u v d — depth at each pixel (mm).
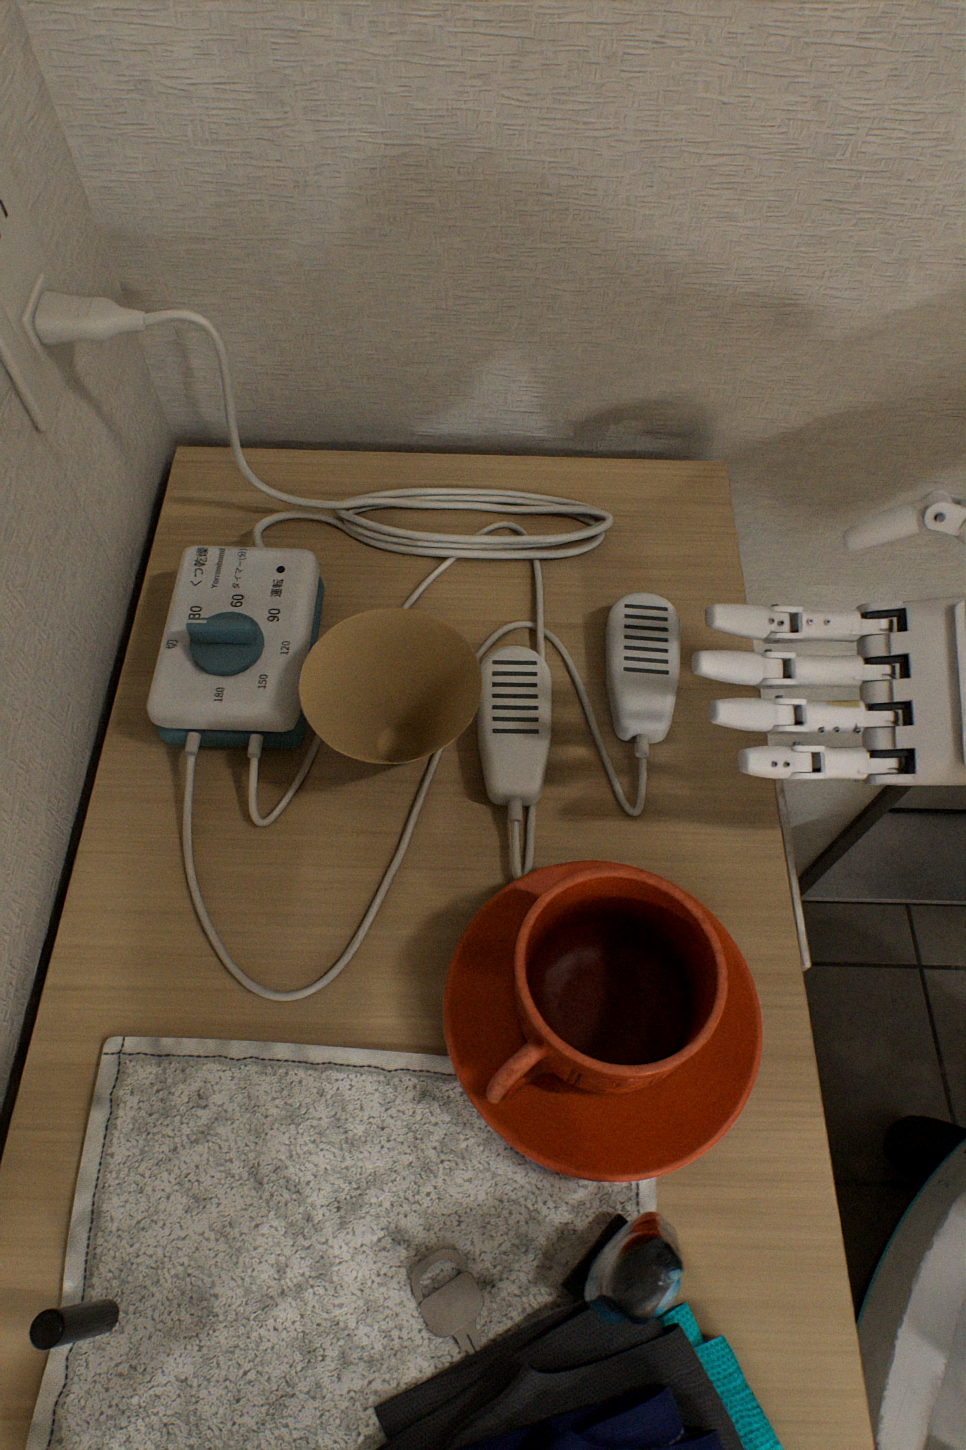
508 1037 407
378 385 585
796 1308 371
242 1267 371
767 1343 365
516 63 422
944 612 381
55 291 418
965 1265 924
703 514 575
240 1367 355
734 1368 352
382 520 568
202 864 458
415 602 538
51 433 448
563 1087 397
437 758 485
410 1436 342
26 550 426
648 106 437
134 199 482
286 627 477
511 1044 406
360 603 537
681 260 506
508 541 546
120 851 460
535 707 479
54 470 452
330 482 582
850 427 607
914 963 1400
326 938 441
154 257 511
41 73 429
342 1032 420
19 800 426
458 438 622
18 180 410
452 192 475
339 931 443
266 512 569
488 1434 333
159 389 591
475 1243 377
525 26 409
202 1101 401
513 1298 368
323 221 490
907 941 1416
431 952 439
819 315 534
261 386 587
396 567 551
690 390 583
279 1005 425
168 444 617
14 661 418
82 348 480
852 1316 371
